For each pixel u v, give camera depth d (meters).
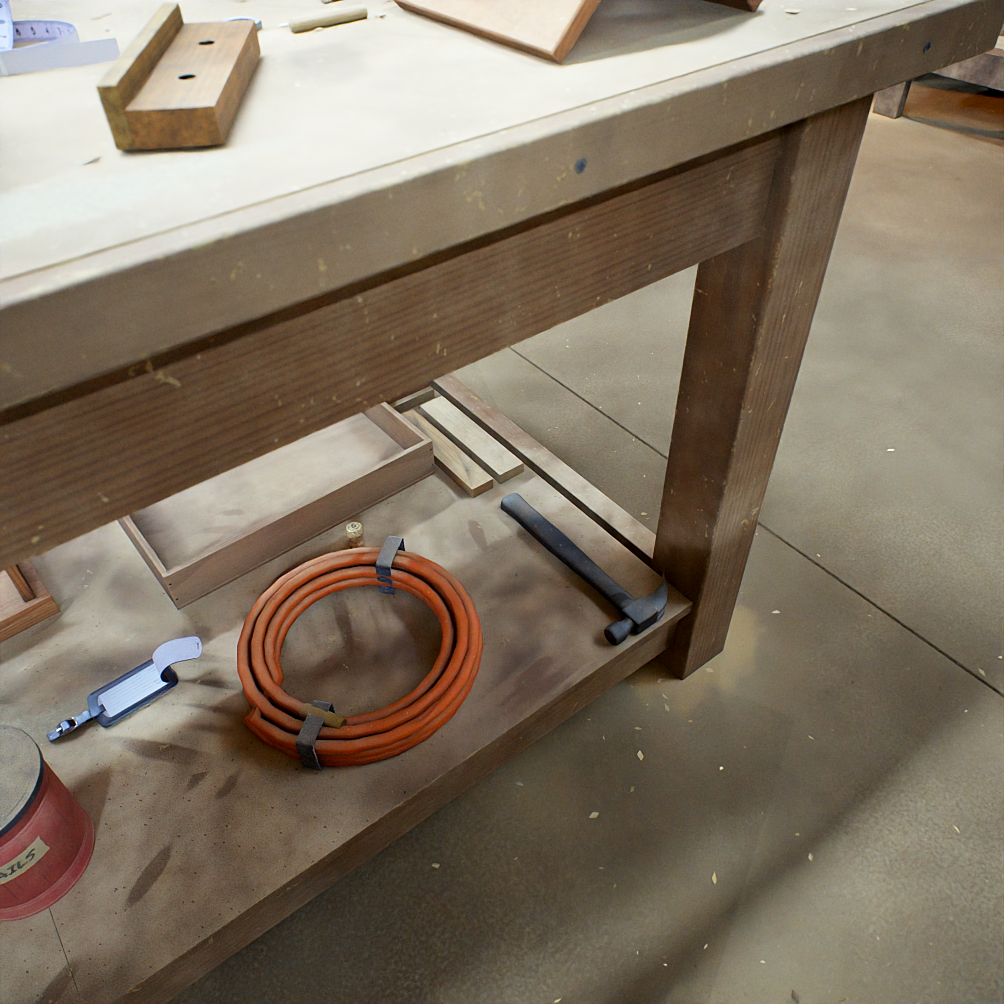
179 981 0.849
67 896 0.832
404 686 1.002
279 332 0.496
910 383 1.702
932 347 1.794
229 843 0.867
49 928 0.810
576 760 1.111
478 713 0.972
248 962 0.941
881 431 1.594
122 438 0.471
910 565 1.346
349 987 0.919
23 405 0.427
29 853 0.770
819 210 0.741
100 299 0.340
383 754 0.923
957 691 1.174
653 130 0.478
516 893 0.988
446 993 0.913
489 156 0.418
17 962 0.789
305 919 0.973
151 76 0.446
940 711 1.151
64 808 0.814
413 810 0.959
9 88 0.505
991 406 1.641
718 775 1.090
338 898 0.989
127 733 0.965
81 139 0.440
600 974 0.923
